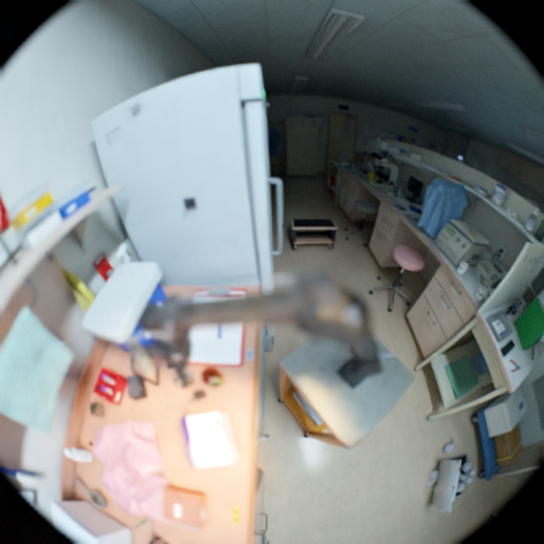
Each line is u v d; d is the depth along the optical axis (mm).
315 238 2534
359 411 387
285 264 2153
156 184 513
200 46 863
